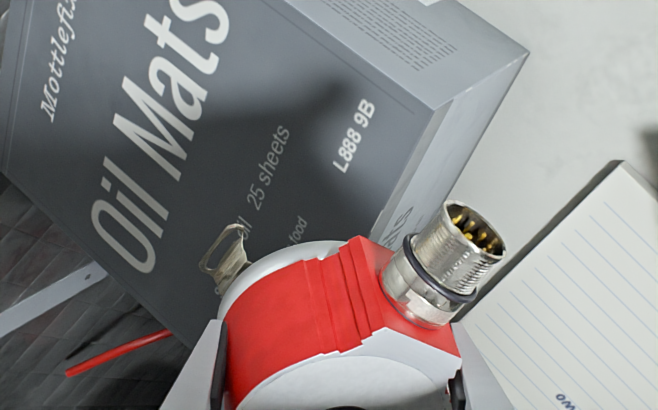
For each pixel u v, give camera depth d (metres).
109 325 1.071
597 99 0.411
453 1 0.431
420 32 0.397
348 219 0.401
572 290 0.446
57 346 0.990
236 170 0.430
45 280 0.861
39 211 0.766
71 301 0.940
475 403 0.217
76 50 0.467
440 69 0.379
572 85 0.415
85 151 0.494
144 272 0.502
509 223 0.462
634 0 0.385
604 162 0.420
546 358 0.469
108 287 0.992
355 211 0.397
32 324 0.903
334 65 0.374
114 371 1.197
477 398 0.219
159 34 0.427
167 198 0.467
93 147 0.488
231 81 0.411
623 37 0.393
